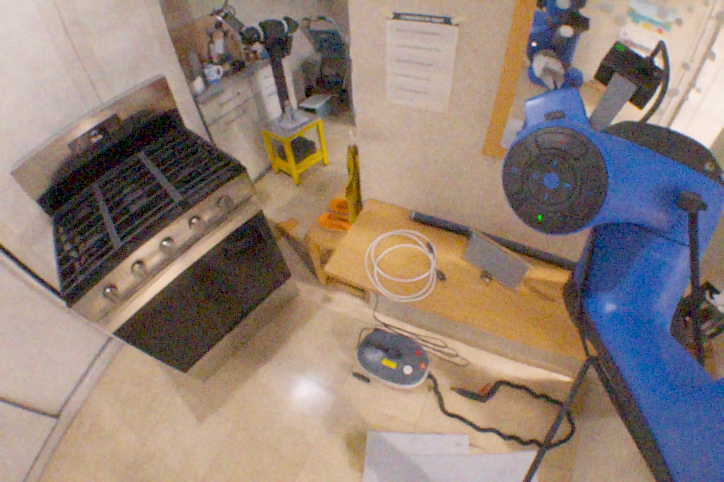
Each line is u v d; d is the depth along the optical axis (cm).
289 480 103.6
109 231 73.7
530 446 108.8
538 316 64.4
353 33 54.3
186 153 99.7
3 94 54.6
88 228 80.6
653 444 7.8
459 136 63.8
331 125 292.0
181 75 132.8
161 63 118.5
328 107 297.2
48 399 93.2
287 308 160.7
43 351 91.9
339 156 253.9
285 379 134.8
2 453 60.2
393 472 47.7
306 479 104.3
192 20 161.5
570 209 15.3
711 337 43.3
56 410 97.3
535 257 74.6
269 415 122.8
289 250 187.5
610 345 15.1
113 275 70.5
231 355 139.6
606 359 15.1
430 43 50.2
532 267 58.3
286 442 114.9
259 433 116.8
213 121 168.1
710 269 52.0
